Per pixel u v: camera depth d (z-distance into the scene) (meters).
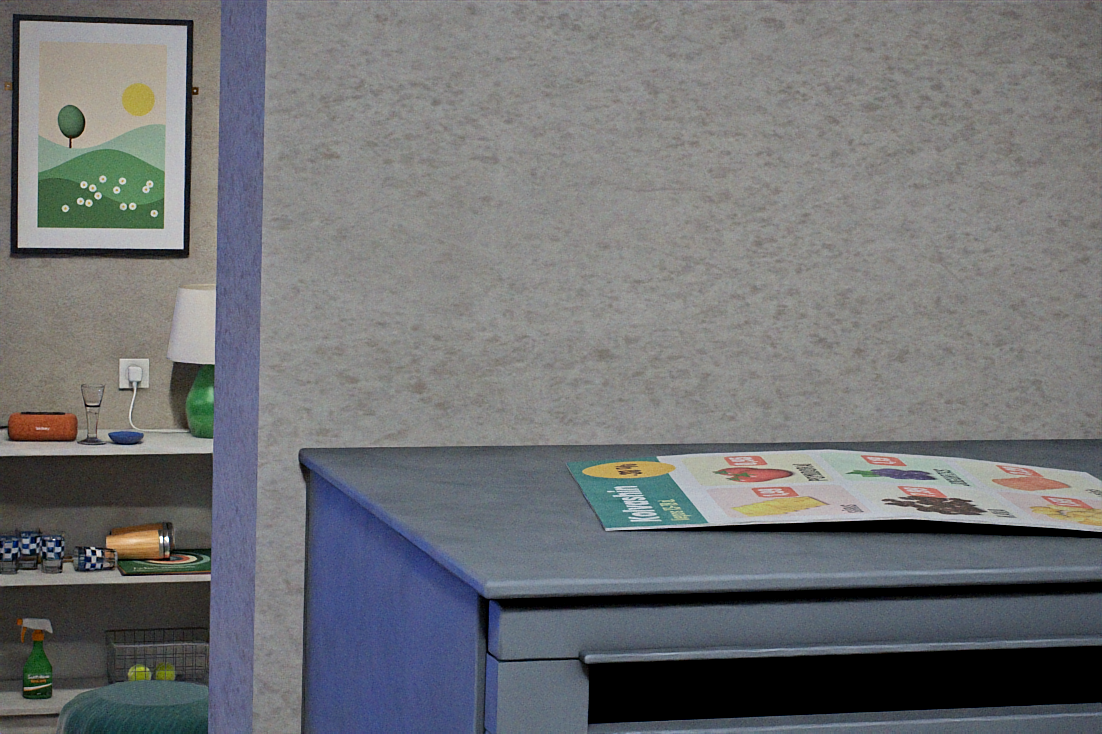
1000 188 1.215
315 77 1.123
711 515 0.985
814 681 1.211
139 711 6.616
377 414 1.147
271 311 1.129
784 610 0.908
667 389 1.182
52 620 8.043
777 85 1.180
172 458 8.086
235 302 1.180
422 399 1.152
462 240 1.148
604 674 1.183
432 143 1.140
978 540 0.972
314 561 1.127
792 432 1.201
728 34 1.171
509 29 1.143
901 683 1.223
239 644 1.174
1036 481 1.085
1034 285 1.225
